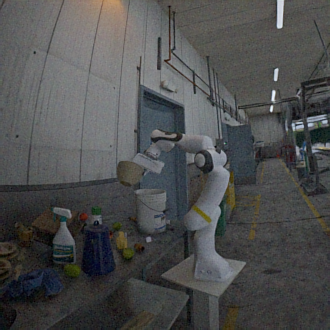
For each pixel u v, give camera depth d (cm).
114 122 169.9
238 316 82.1
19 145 87.9
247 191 497.5
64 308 31.7
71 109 130.3
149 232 99.6
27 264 47.9
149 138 244.1
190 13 342.0
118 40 201.4
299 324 63.4
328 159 770.2
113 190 144.6
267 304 89.0
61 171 108.0
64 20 139.2
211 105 504.4
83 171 124.2
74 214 80.0
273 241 194.7
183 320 82.6
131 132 188.8
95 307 71.9
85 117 140.7
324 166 634.3
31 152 93.4
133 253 70.4
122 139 173.9
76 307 33.2
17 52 99.6
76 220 80.1
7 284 31.2
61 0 138.6
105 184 139.0
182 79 349.8
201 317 58.1
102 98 163.1
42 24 119.8
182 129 311.3
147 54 252.8
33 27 112.7
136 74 220.5
